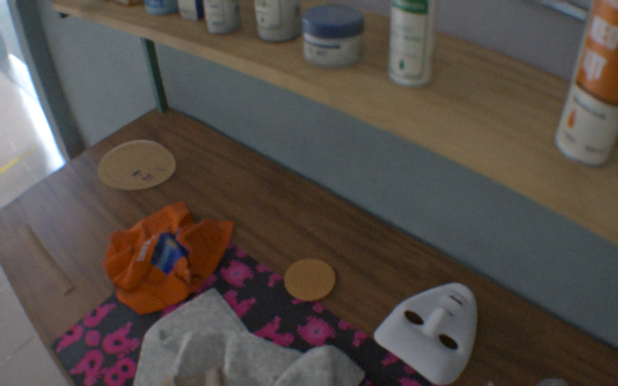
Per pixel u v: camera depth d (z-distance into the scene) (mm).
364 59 502
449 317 704
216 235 938
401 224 955
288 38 545
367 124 859
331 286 837
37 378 1500
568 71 518
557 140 372
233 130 1213
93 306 813
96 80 1791
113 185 1087
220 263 893
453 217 836
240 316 798
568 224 649
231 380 669
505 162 356
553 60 526
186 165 1136
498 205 741
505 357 698
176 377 688
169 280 845
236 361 690
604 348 673
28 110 3212
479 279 833
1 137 2934
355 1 707
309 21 458
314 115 951
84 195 1067
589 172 343
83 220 998
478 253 838
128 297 821
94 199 1053
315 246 920
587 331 721
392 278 850
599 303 670
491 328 747
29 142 2832
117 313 801
